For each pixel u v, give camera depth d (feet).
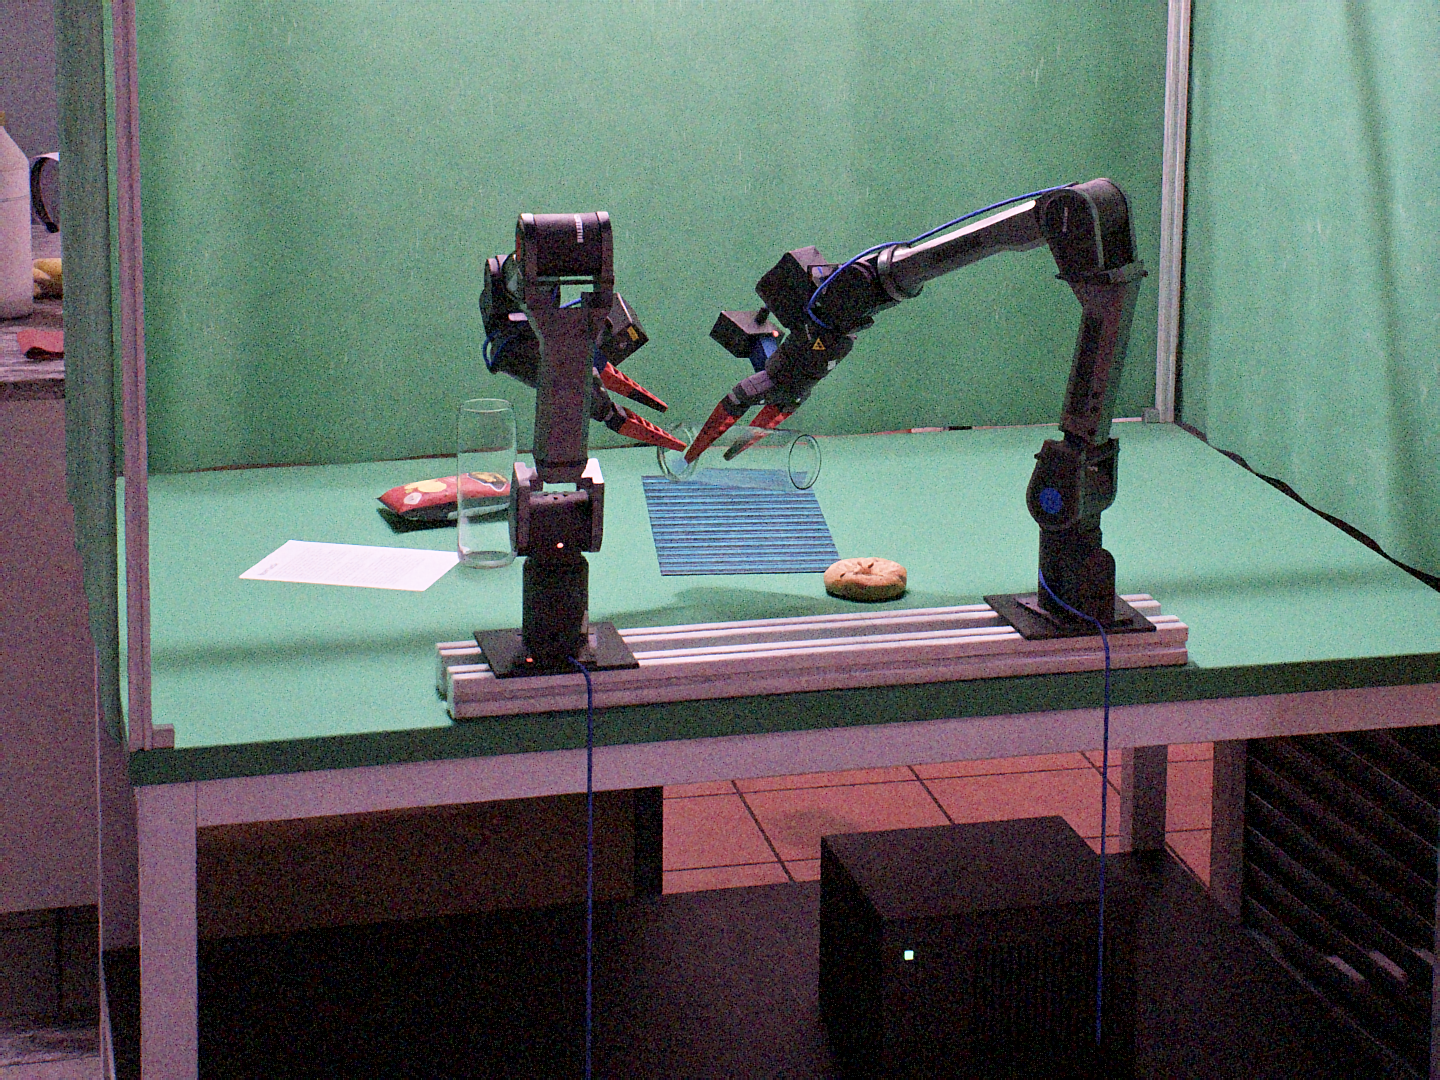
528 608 10.187
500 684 10.055
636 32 13.190
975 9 13.570
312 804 9.953
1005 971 11.777
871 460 13.285
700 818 16.666
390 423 13.177
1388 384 12.001
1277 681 10.744
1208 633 11.033
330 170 12.917
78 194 11.053
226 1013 12.433
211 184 12.840
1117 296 10.390
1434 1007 11.317
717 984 12.724
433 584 11.466
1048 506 10.566
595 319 9.821
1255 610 11.306
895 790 17.109
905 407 13.804
